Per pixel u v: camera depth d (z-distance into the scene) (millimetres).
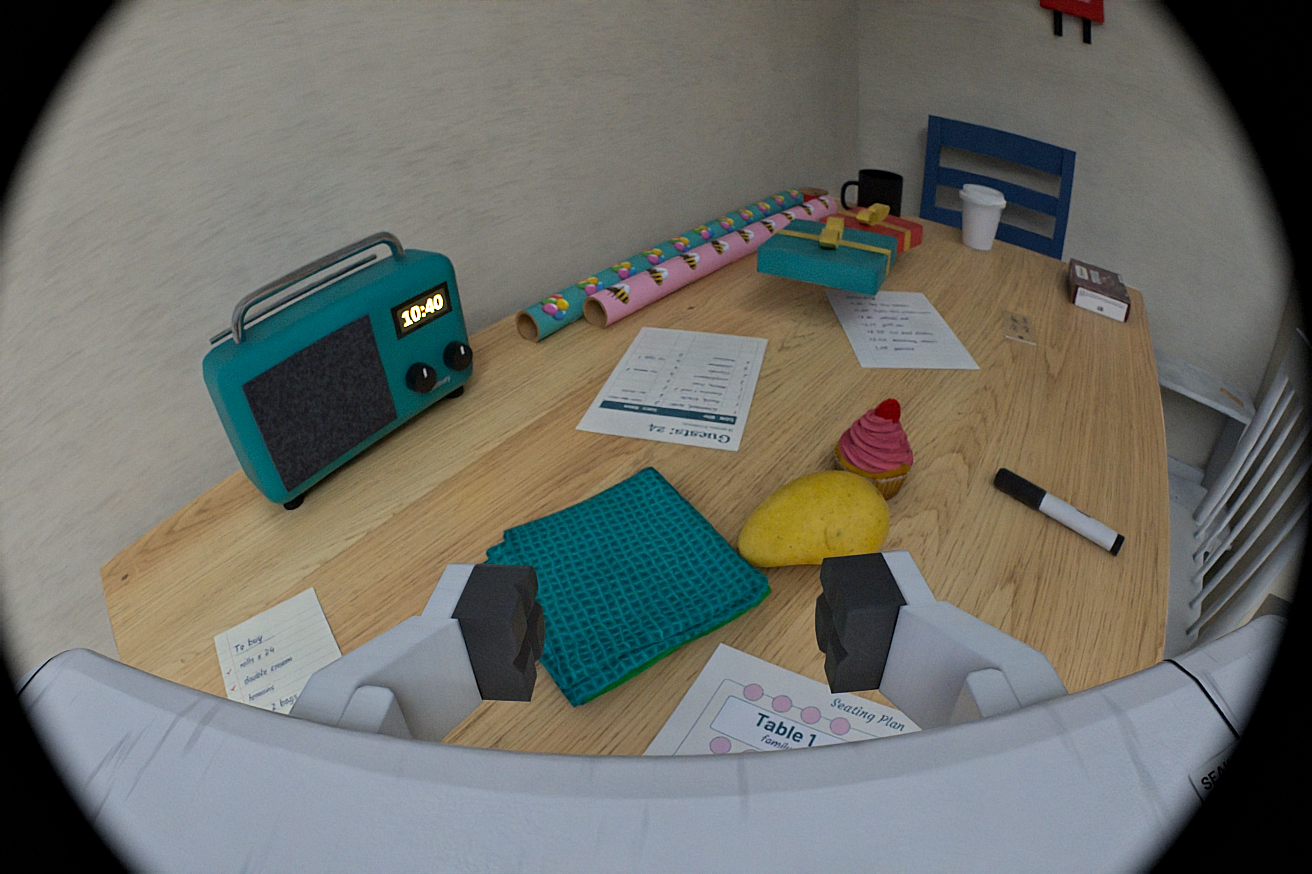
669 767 50
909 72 1334
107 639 455
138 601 388
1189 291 1056
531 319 732
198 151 417
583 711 334
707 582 384
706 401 590
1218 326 1021
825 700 325
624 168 893
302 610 395
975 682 62
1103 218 1165
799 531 377
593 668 332
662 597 380
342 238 589
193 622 377
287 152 497
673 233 1046
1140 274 1153
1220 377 1066
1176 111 855
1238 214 844
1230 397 969
